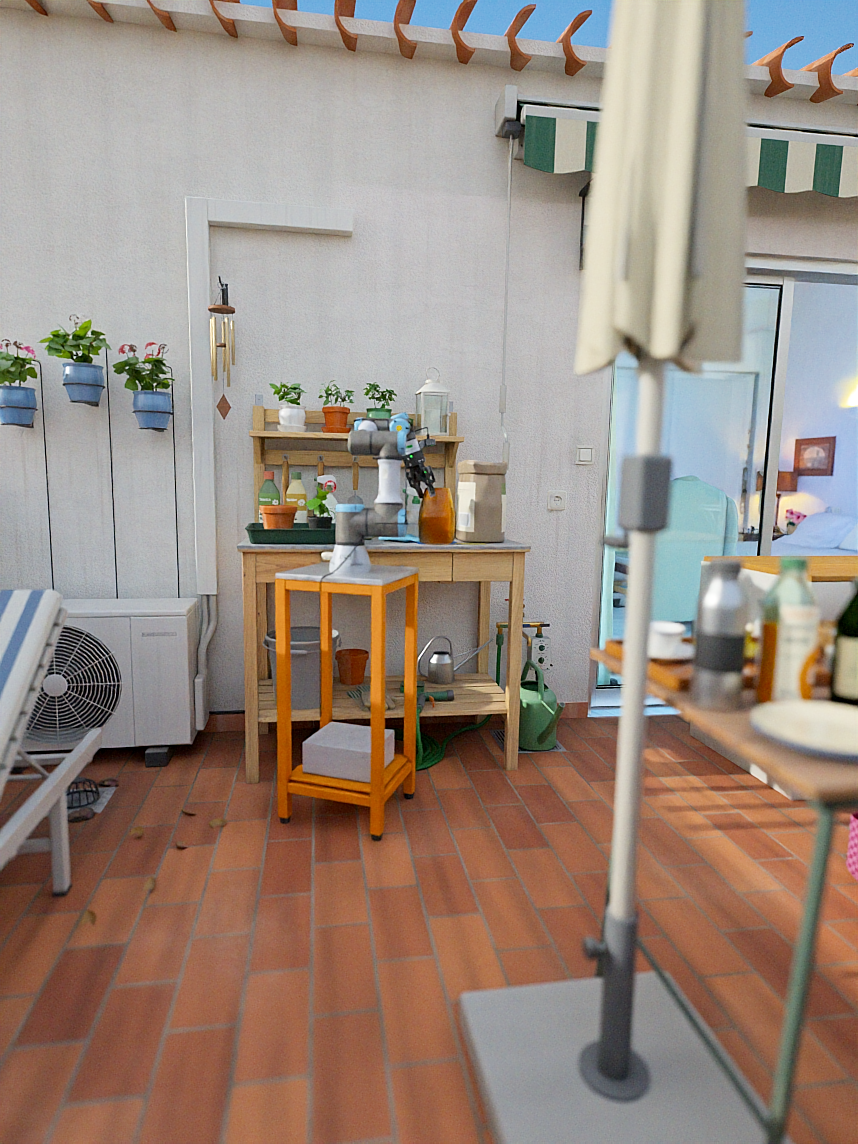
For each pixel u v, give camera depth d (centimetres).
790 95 294.0
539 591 308.2
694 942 163.5
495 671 310.0
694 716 104.5
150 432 274.2
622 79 99.2
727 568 103.4
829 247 307.5
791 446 759.0
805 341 737.2
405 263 280.6
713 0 89.7
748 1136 108.4
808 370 732.8
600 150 102.6
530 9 258.8
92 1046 131.1
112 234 262.8
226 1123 116.0
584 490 305.1
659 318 95.2
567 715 317.0
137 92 257.8
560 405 298.3
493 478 250.6
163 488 277.8
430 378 288.2
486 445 295.7
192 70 259.6
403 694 271.2
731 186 95.0
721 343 98.1
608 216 101.1
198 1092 121.7
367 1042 132.9
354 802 207.0
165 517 279.4
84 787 225.5
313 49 265.0
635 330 96.7
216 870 189.9
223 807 226.1
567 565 308.5
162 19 248.3
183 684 256.3
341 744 215.7
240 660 291.7
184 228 266.3
